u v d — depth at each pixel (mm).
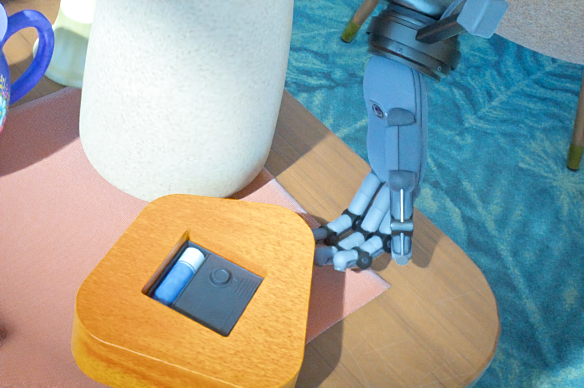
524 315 1631
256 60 644
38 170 719
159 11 614
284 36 662
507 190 1847
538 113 2034
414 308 683
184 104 643
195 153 667
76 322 578
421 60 665
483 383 1519
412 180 659
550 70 2154
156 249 621
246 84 649
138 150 670
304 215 729
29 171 717
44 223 684
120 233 688
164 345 569
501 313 1626
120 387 582
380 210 692
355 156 787
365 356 647
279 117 806
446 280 707
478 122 1980
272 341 583
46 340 616
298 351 581
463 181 1845
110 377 580
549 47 1770
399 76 671
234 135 670
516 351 1574
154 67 632
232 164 688
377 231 682
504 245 1741
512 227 1777
